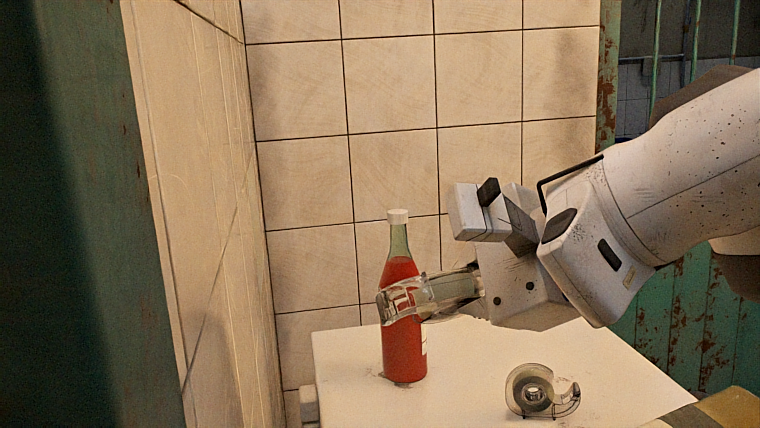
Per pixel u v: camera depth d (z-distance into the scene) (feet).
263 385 2.712
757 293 1.381
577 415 2.686
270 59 4.044
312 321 4.560
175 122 1.120
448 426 2.662
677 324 5.357
